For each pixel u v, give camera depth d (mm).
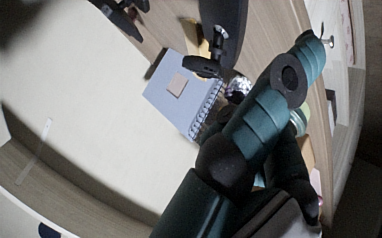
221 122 94
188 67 269
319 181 448
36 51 414
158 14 413
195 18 316
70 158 541
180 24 380
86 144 563
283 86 50
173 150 744
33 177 396
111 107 585
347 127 674
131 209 703
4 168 305
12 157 358
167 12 373
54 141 500
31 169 408
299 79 50
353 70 733
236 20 207
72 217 434
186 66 270
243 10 196
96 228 487
